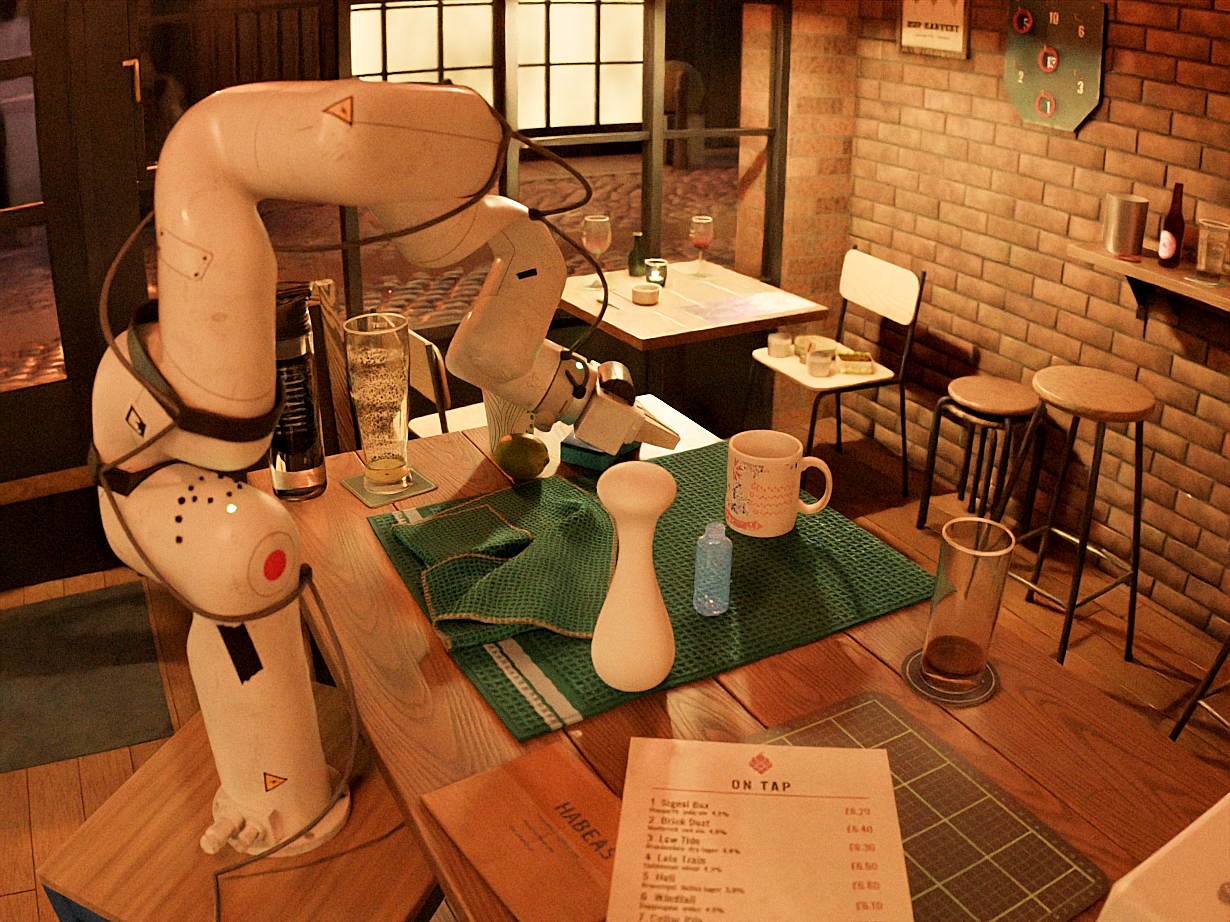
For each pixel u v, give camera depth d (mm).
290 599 733
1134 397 2260
